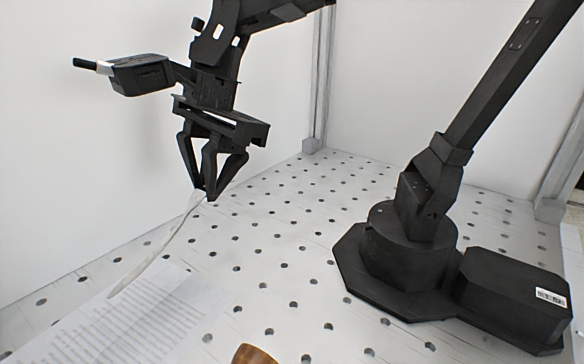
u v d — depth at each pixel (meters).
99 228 0.451
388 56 0.691
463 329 0.364
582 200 0.855
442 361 0.329
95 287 0.413
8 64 0.318
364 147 0.820
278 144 0.761
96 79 0.388
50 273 0.414
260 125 0.295
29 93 0.339
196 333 0.354
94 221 0.441
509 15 0.540
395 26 0.658
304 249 0.499
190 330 0.357
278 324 0.366
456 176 0.347
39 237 0.390
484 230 0.541
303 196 0.638
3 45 0.310
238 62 0.328
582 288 0.428
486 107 0.320
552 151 0.579
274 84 0.678
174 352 0.333
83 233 0.434
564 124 0.553
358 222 0.557
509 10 0.537
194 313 0.378
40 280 0.406
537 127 0.578
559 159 0.546
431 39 0.627
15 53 0.320
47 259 0.405
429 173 0.366
